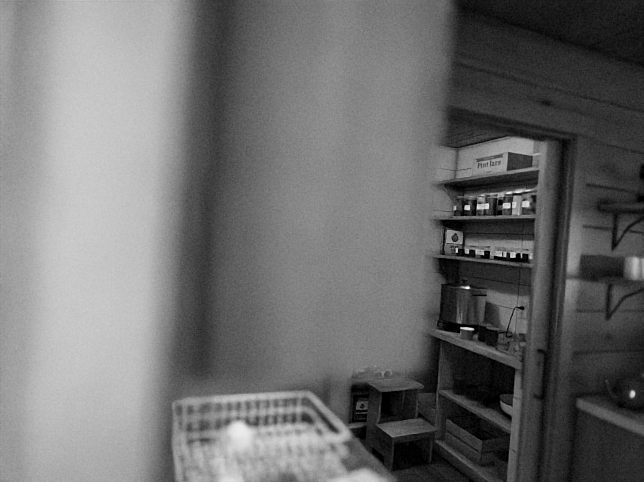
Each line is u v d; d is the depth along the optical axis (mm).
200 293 487
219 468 641
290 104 516
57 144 316
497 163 3195
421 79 581
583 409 1933
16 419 313
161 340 379
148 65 336
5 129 304
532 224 3190
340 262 548
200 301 487
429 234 597
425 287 598
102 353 332
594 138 1957
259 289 511
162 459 374
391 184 570
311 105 526
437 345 3992
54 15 313
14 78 305
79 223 323
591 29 1751
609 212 2011
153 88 338
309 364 537
